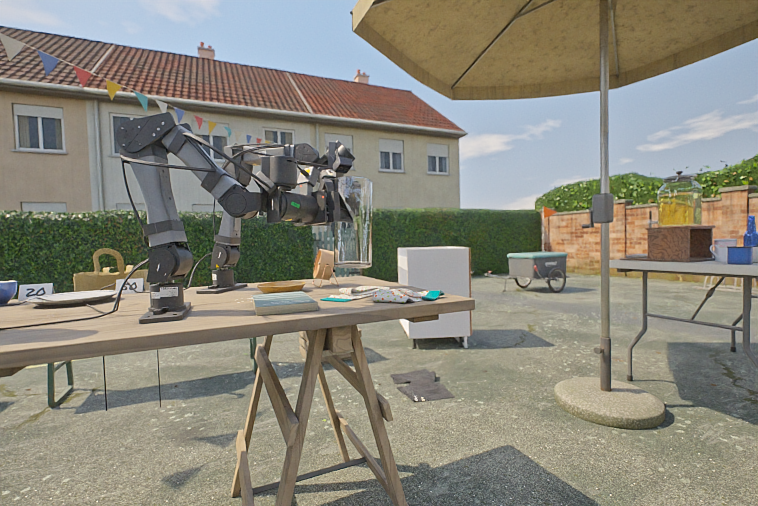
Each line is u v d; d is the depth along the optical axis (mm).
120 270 2189
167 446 1621
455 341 3157
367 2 1753
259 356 1257
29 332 651
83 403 2101
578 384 1967
